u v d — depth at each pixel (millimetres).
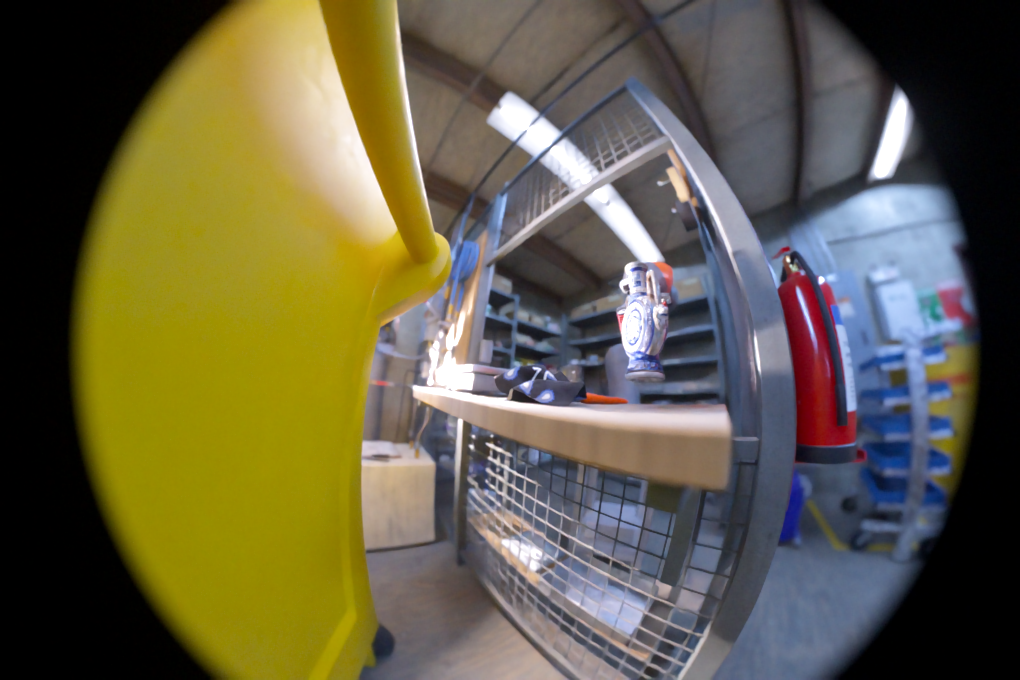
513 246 894
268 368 151
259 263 120
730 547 314
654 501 122
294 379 195
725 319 1147
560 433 187
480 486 1726
